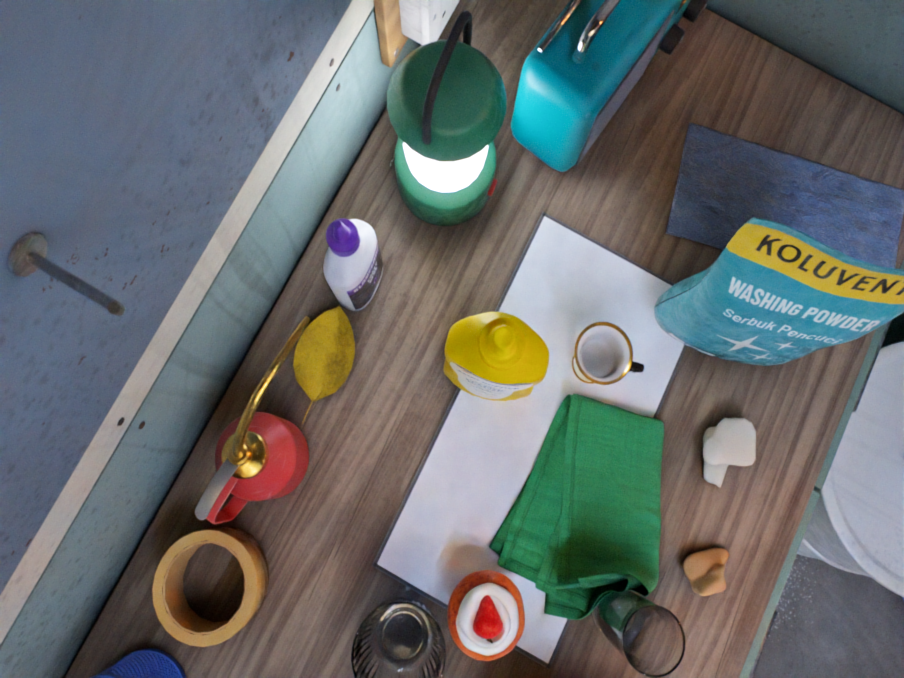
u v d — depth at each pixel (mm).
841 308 587
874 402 1117
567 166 754
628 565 704
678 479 739
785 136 812
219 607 700
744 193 795
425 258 771
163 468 687
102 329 438
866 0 729
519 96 697
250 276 668
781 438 750
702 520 732
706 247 785
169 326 558
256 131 508
